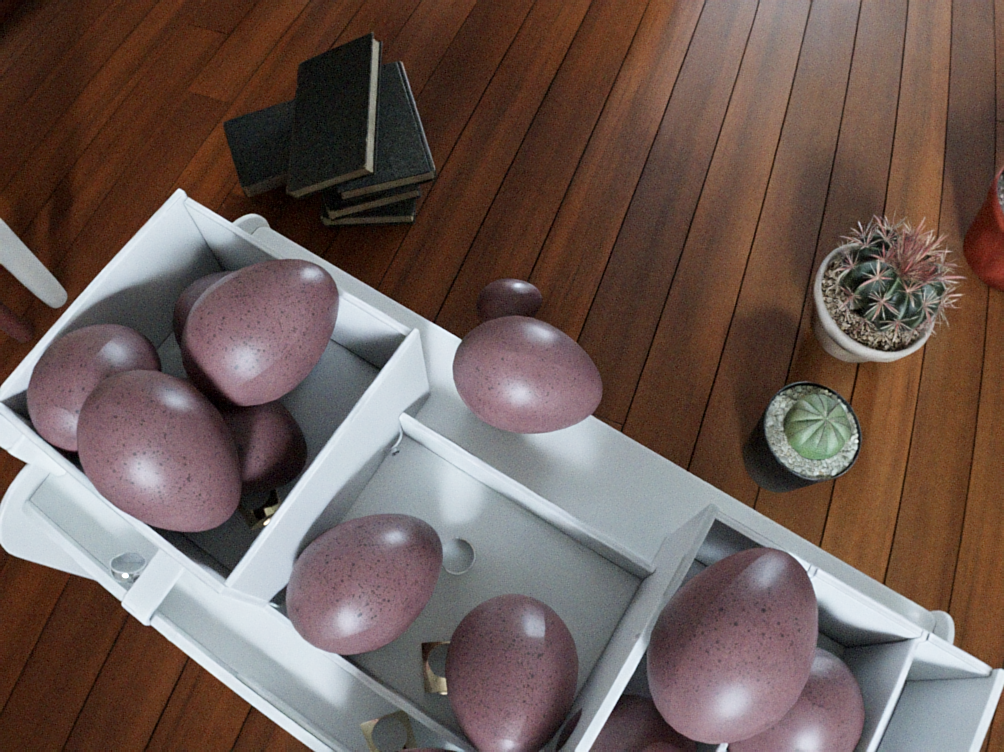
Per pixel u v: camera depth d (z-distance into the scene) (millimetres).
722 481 790
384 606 304
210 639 345
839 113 1014
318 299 315
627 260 905
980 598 732
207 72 1035
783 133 994
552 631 303
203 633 346
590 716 271
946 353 856
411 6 1091
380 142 871
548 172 959
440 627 350
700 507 375
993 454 801
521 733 275
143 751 669
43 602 726
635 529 370
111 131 990
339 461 323
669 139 985
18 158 973
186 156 970
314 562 310
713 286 890
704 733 239
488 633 298
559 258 904
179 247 379
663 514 373
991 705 261
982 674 272
